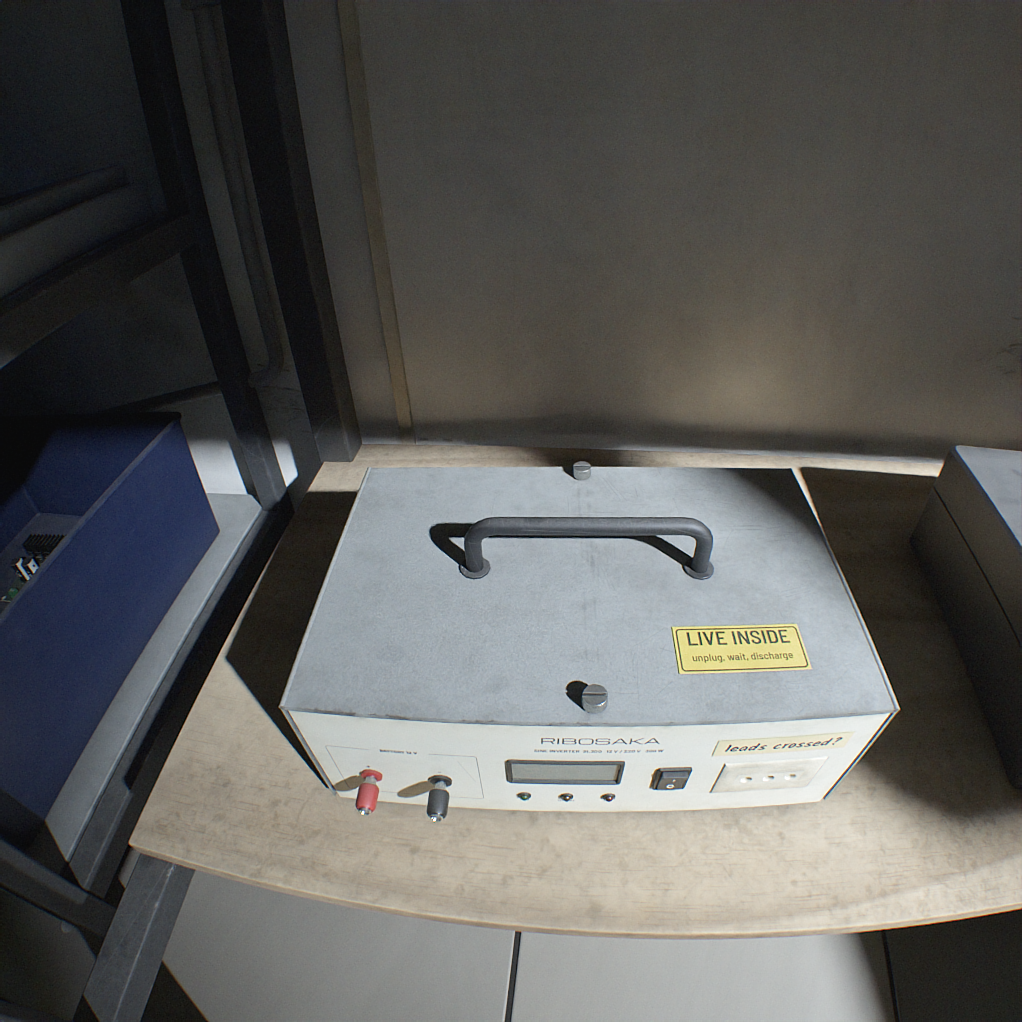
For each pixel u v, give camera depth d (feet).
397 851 1.063
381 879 1.018
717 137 1.495
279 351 2.056
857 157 1.448
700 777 0.972
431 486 1.348
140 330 2.129
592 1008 1.304
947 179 1.421
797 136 1.449
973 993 1.128
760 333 1.855
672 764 0.942
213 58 1.422
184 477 2.075
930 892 0.872
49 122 1.606
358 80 1.490
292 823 1.109
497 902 0.977
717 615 1.009
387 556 1.178
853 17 1.206
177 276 1.969
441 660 0.975
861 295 1.709
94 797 1.436
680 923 0.917
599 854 1.038
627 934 0.922
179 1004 1.292
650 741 0.893
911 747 1.122
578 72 1.439
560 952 1.435
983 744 1.090
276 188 1.522
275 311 2.026
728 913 0.919
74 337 2.178
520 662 0.963
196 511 2.165
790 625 0.974
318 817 1.120
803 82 1.351
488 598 1.078
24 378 2.345
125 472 1.746
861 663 0.896
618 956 1.412
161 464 1.934
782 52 1.311
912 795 1.035
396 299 1.953
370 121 1.581
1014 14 1.070
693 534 1.027
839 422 2.011
